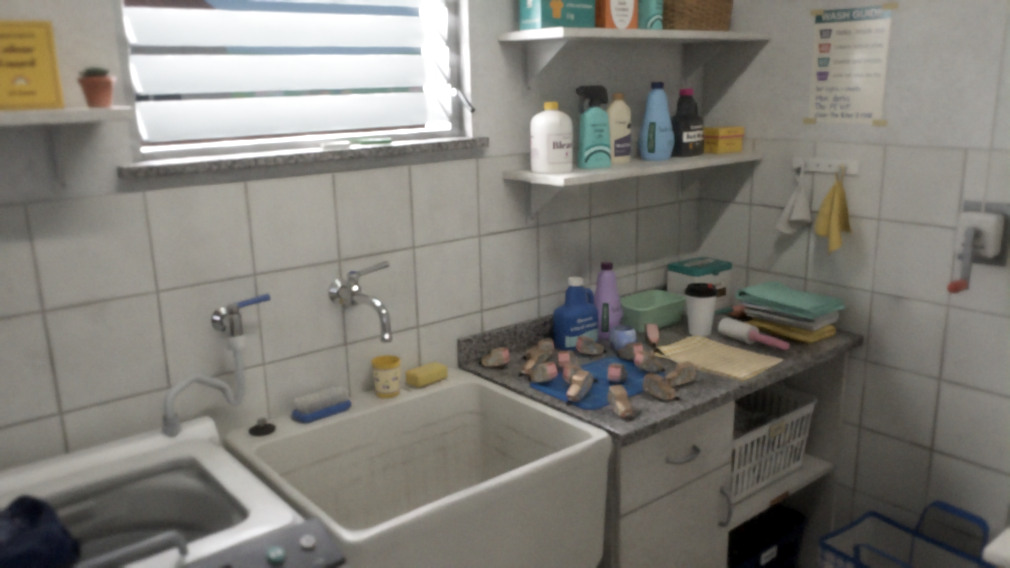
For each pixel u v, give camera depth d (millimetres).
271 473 1548
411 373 1956
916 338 2161
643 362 1973
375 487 1893
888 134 2131
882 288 2210
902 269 2158
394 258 1938
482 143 2007
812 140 2299
